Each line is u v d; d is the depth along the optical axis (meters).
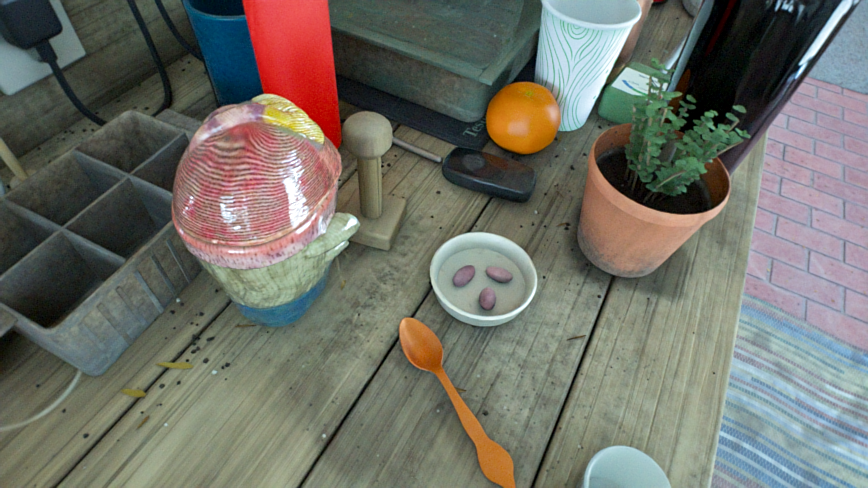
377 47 0.448
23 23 0.344
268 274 0.269
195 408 0.289
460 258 0.363
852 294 1.482
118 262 0.288
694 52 0.323
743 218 0.413
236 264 0.252
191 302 0.332
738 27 0.290
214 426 0.283
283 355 0.313
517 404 0.302
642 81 0.470
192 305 0.331
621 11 0.422
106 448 0.272
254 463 0.272
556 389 0.310
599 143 0.348
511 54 0.430
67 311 0.319
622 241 0.331
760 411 1.228
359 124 0.305
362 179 0.338
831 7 0.265
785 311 1.418
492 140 0.456
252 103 0.242
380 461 0.277
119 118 0.363
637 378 0.317
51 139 0.423
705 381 0.319
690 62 0.328
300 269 0.281
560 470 0.280
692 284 0.367
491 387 0.308
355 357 0.315
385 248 0.365
